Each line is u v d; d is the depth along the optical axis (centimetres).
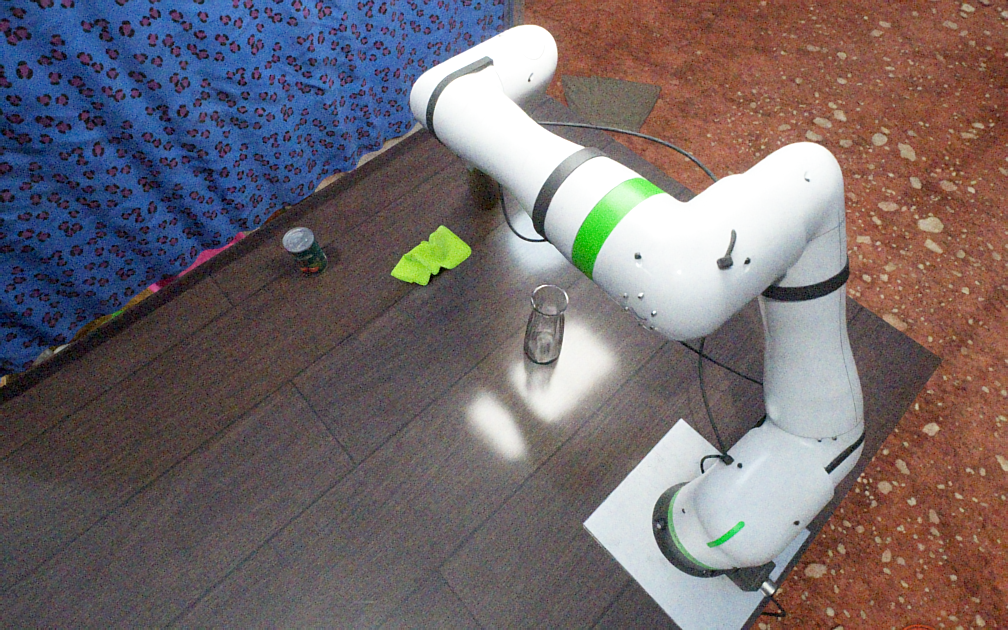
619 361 105.5
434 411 100.9
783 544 67.0
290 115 112.5
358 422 100.0
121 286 111.1
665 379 103.5
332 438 98.5
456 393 102.6
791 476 68.5
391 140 158.0
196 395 103.2
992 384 191.7
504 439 97.9
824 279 58.0
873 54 288.7
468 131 64.9
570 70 285.5
